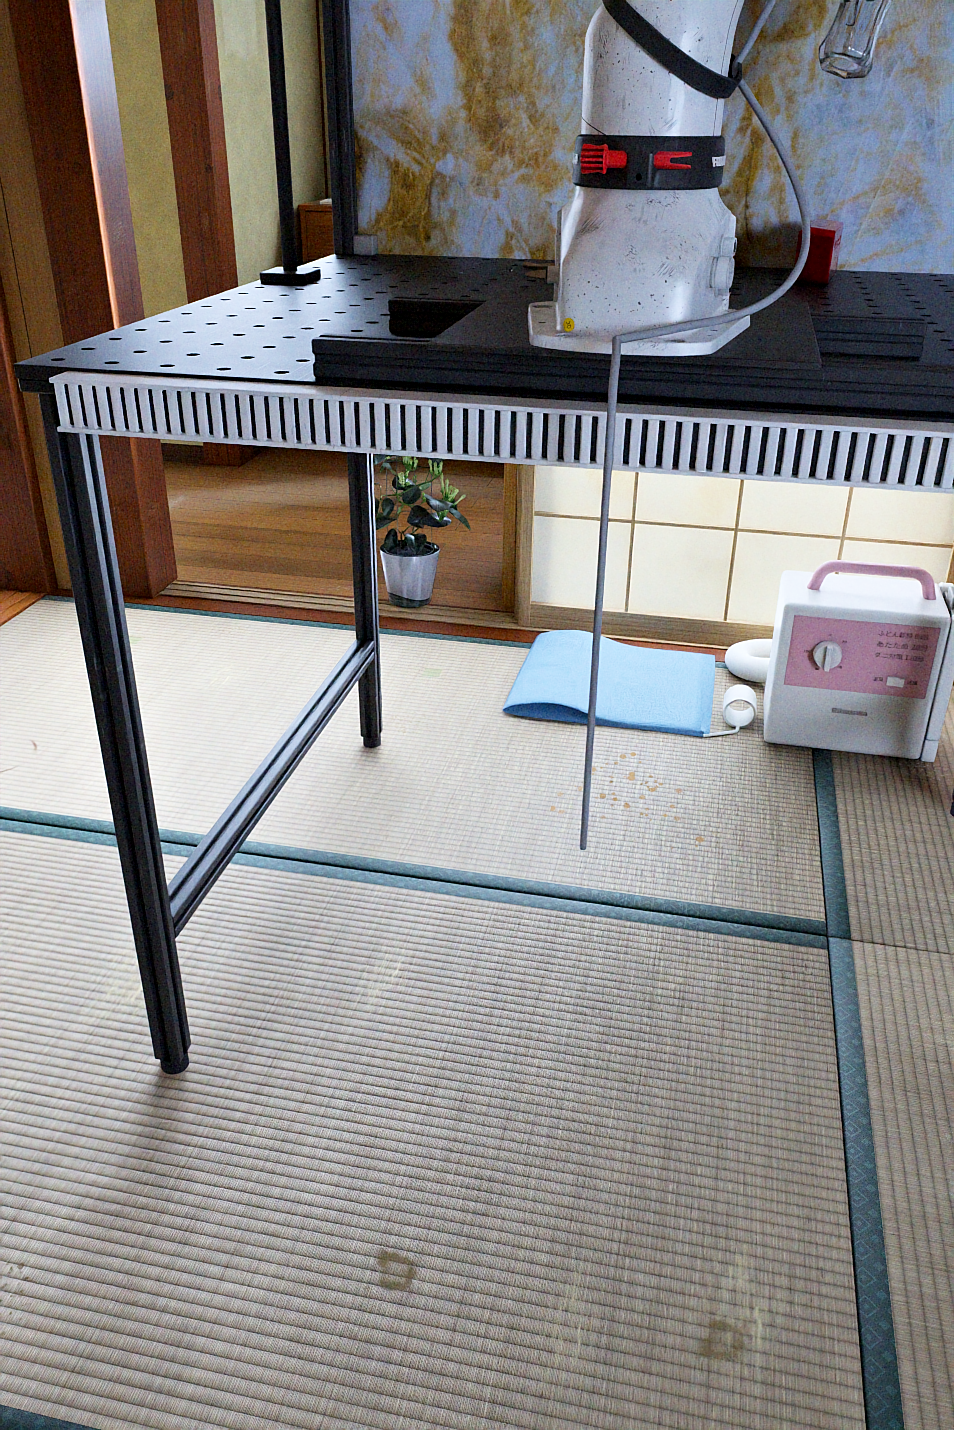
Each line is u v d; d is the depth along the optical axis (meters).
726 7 0.815
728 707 2.182
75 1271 1.130
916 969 1.538
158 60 3.121
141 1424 1.000
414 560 2.550
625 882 1.705
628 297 0.829
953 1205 1.207
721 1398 1.024
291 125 3.735
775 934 1.600
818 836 1.820
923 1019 1.453
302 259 3.957
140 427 0.929
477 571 2.837
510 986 1.501
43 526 2.627
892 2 1.408
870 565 1.951
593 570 2.447
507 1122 1.300
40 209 2.292
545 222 1.615
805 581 2.024
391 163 1.623
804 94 1.474
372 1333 1.076
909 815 1.873
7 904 1.645
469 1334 1.076
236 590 2.710
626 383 0.866
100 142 2.238
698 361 0.825
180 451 3.659
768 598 2.391
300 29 3.720
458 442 0.873
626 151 0.838
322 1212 1.193
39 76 2.163
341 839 1.798
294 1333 1.075
